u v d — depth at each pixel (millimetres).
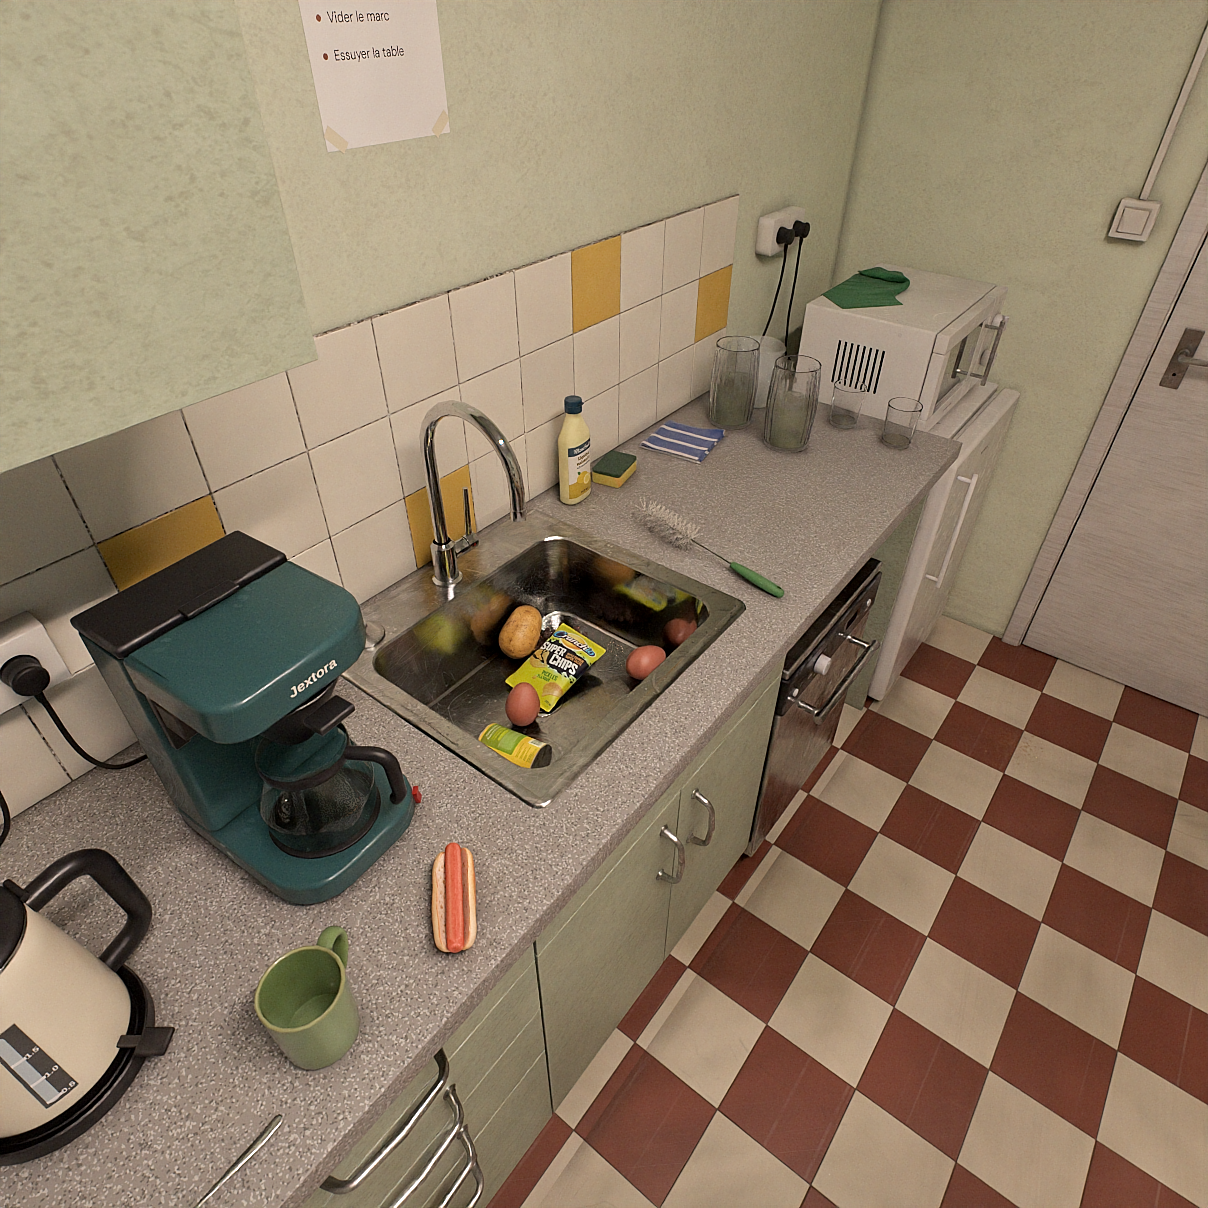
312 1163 701
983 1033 1650
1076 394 2132
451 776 1041
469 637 1402
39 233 512
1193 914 1862
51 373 549
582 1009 1291
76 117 504
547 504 1578
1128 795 2132
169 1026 792
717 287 1847
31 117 487
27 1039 654
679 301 1740
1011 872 1947
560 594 1553
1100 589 2355
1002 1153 1481
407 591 1350
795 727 1687
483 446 1413
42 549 890
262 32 871
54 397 556
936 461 1726
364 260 1083
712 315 1879
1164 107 1741
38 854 946
